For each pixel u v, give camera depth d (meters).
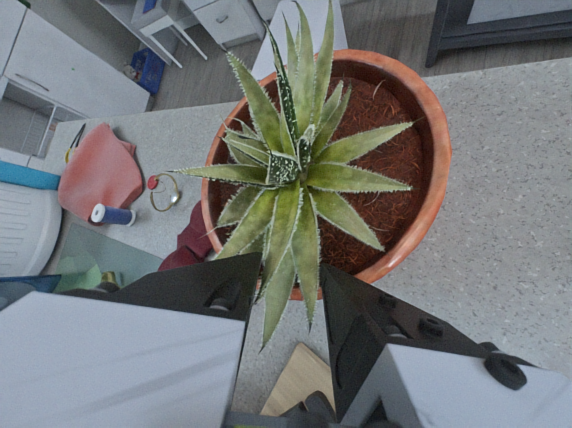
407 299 0.203
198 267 0.073
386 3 1.286
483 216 0.190
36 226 0.515
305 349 0.228
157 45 2.109
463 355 0.051
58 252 0.541
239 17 1.540
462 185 0.201
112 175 0.464
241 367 0.264
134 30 1.930
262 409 0.243
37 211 0.524
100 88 1.823
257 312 0.269
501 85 0.203
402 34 1.206
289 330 0.247
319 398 0.200
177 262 0.311
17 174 0.533
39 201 0.538
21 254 0.501
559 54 0.897
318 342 0.230
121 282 0.401
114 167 0.465
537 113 0.188
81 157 0.496
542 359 0.160
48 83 1.570
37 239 0.517
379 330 0.054
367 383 0.051
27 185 0.550
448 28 0.963
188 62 2.113
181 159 0.395
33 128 1.871
